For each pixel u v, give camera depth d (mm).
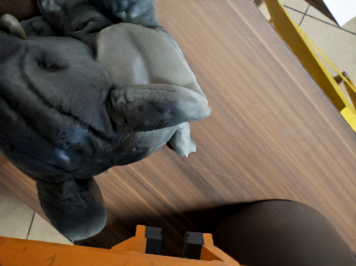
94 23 396
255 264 460
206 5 478
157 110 323
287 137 539
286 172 558
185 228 591
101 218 387
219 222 587
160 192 570
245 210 566
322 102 521
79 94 303
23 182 564
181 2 477
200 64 503
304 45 1056
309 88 514
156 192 570
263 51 497
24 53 305
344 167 555
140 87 323
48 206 340
